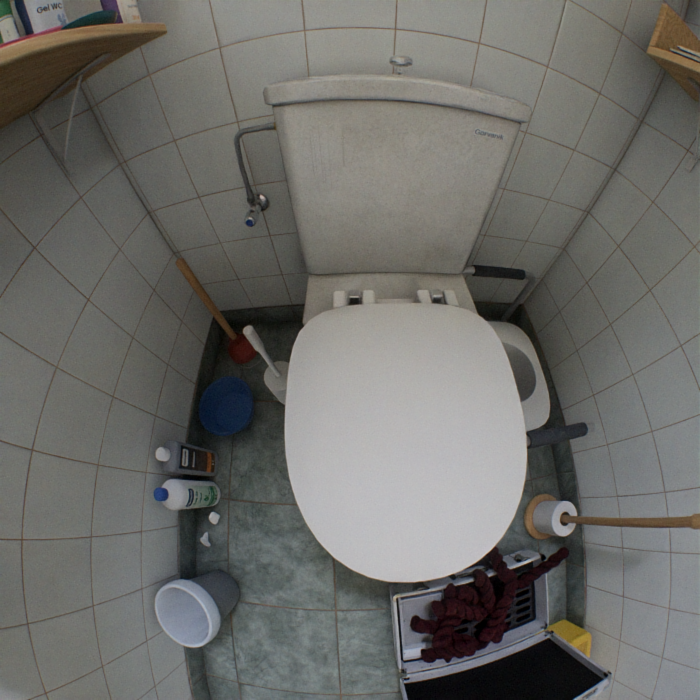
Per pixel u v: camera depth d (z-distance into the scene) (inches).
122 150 12.01
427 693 11.13
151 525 17.20
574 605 16.25
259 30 7.29
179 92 9.74
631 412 16.05
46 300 9.24
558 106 10.41
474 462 11.91
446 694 10.52
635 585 10.10
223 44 7.59
